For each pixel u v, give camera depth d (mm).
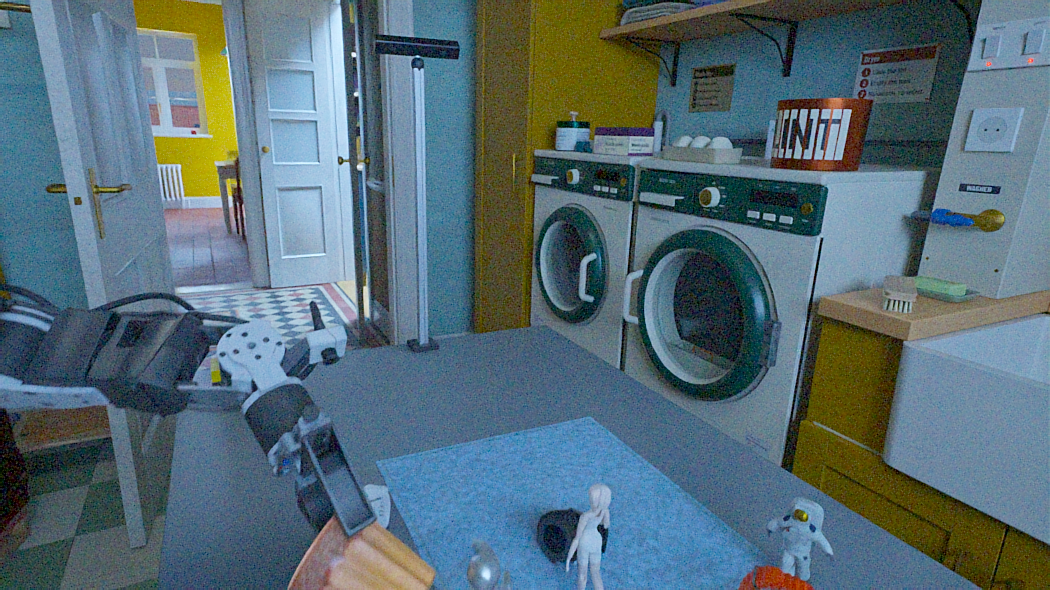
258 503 794
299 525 753
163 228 2397
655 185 1697
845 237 1318
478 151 2717
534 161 2341
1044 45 1148
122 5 2059
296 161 4425
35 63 2162
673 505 806
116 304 617
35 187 2249
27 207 2254
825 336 1282
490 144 2616
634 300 1851
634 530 753
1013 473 972
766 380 1435
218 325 573
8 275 2281
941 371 1046
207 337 579
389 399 1104
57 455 2252
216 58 8374
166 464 2111
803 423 1331
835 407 1280
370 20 3235
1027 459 953
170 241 6249
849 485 1258
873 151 1751
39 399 540
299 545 717
